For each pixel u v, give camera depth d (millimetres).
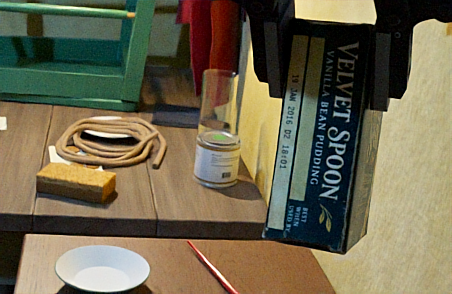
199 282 853
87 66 1791
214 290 839
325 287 871
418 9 253
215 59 1461
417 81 686
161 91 1723
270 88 293
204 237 1078
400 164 717
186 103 1647
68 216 1033
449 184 614
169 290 828
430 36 662
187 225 1067
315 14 1014
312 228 277
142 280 798
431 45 659
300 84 283
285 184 281
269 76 289
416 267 668
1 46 1800
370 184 341
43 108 1501
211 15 1411
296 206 279
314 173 278
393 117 739
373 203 780
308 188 278
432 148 650
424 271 651
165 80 1826
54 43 1830
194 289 837
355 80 277
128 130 1341
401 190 711
